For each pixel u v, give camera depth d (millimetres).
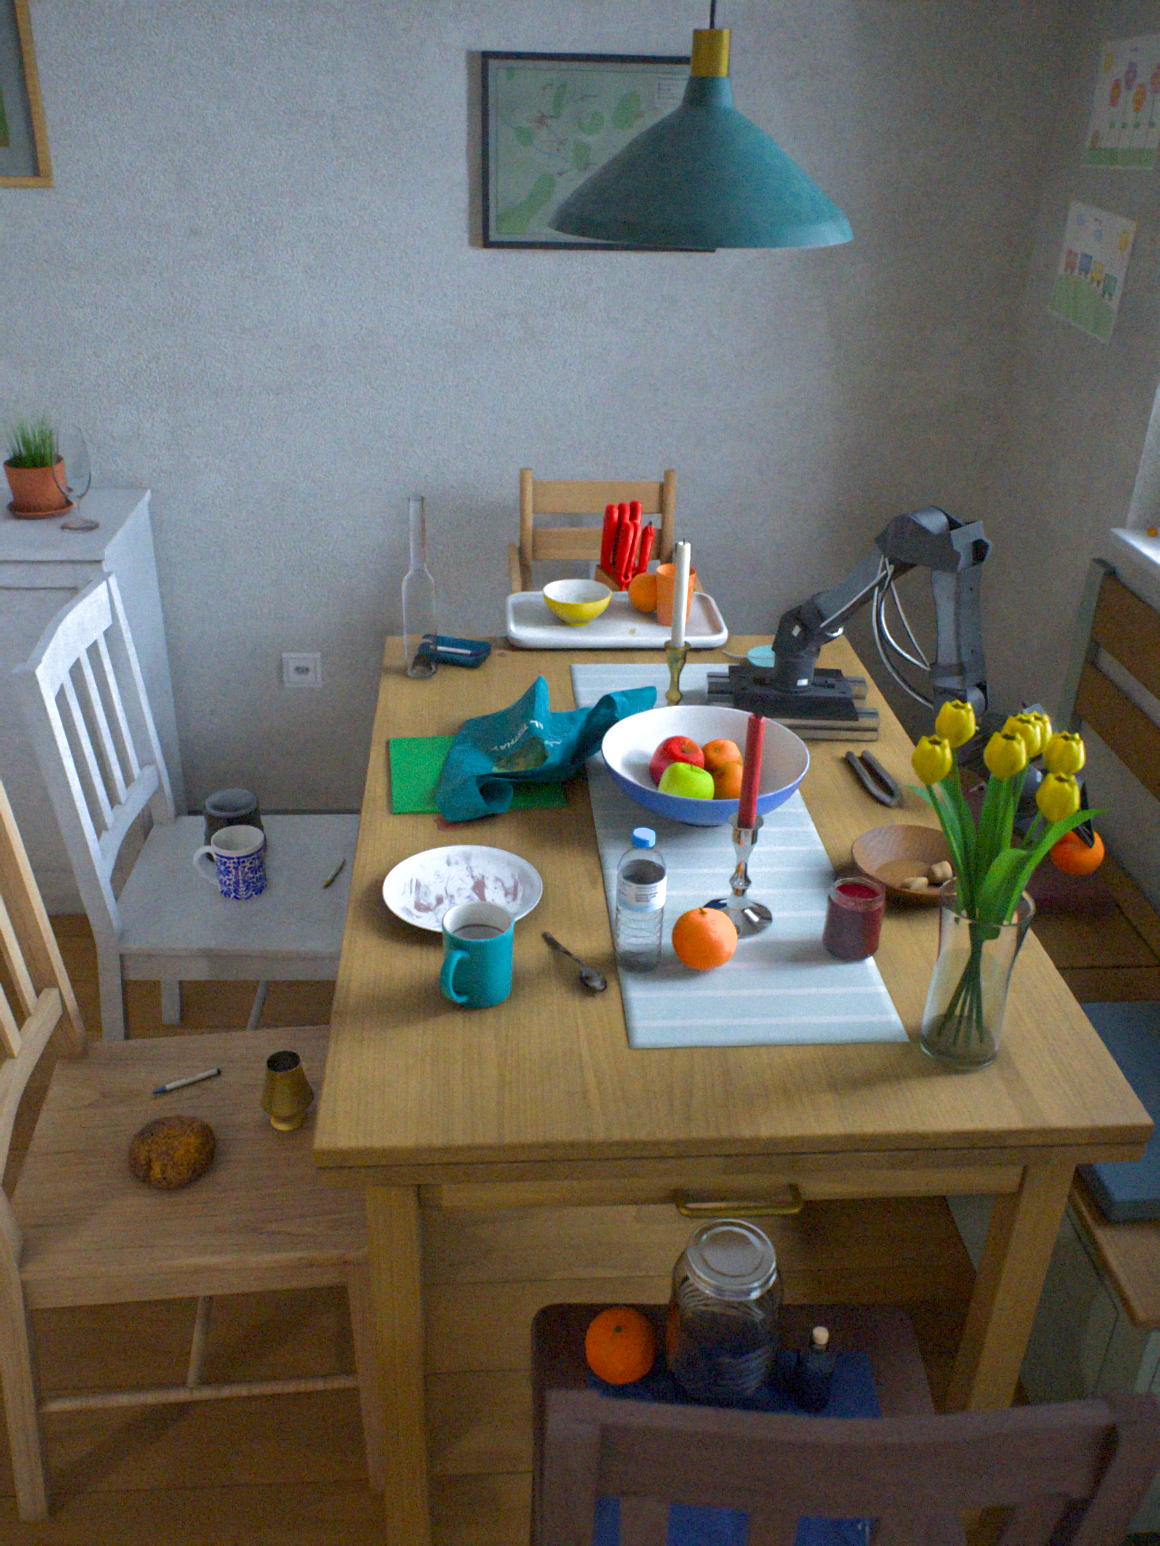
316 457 2878
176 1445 1835
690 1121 1347
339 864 2288
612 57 2535
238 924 2139
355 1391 1916
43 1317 2013
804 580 3087
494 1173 1333
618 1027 1475
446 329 2771
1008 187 2713
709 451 2929
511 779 1893
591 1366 1403
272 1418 1875
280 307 2728
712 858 1789
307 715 3164
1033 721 1279
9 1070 1646
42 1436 1688
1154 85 2267
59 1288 1560
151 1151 1645
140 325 2727
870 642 3173
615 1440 869
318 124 2575
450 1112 1350
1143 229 2311
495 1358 1970
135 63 2507
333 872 2265
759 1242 1312
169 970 2118
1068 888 2220
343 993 1515
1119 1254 1582
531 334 2787
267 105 2554
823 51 2574
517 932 1629
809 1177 1369
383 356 2788
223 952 2090
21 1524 1732
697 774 1817
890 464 2971
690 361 2835
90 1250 1555
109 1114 1753
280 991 2721
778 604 3111
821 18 2548
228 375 2785
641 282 2753
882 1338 1475
